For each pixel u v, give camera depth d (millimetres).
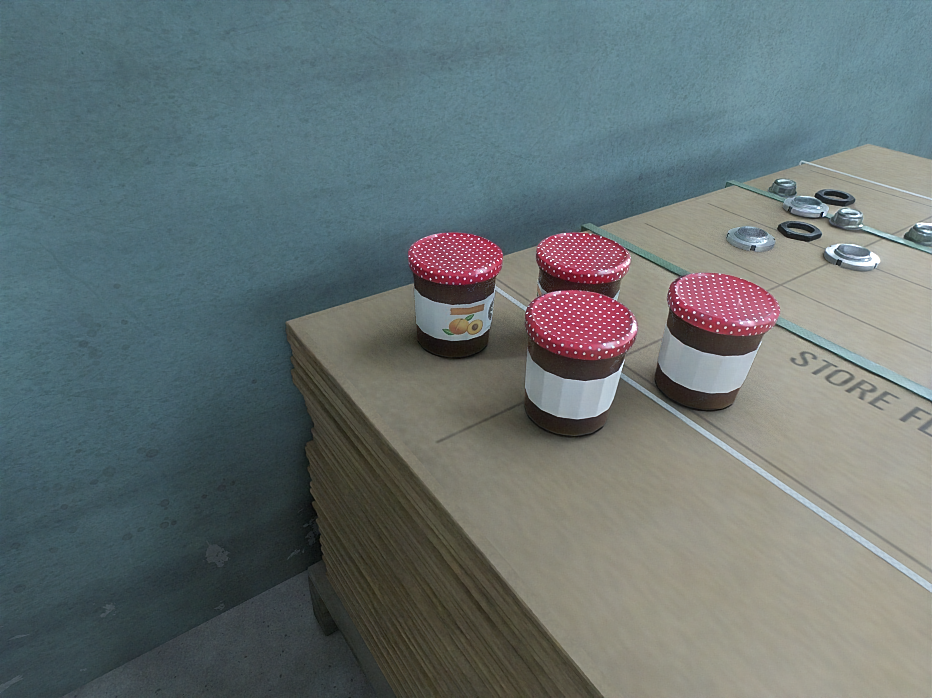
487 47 726
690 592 392
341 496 673
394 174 738
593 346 438
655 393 553
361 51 644
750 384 569
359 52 644
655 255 774
